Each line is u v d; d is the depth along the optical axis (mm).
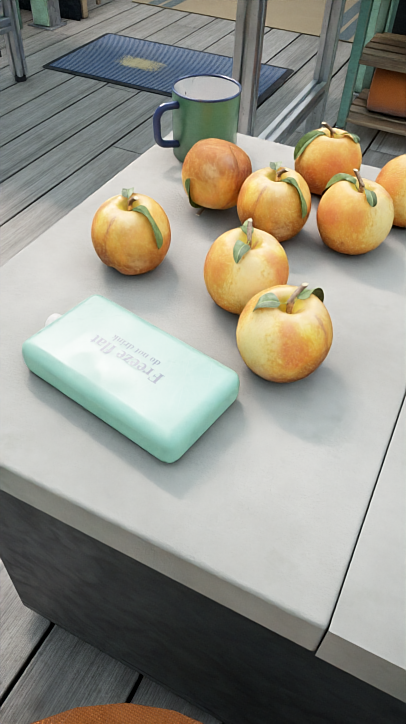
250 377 475
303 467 415
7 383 462
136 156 1789
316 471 413
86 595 625
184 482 403
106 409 415
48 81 2187
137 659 700
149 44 2491
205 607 486
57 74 2239
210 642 537
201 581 376
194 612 505
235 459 418
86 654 784
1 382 463
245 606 369
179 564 375
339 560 367
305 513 389
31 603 767
